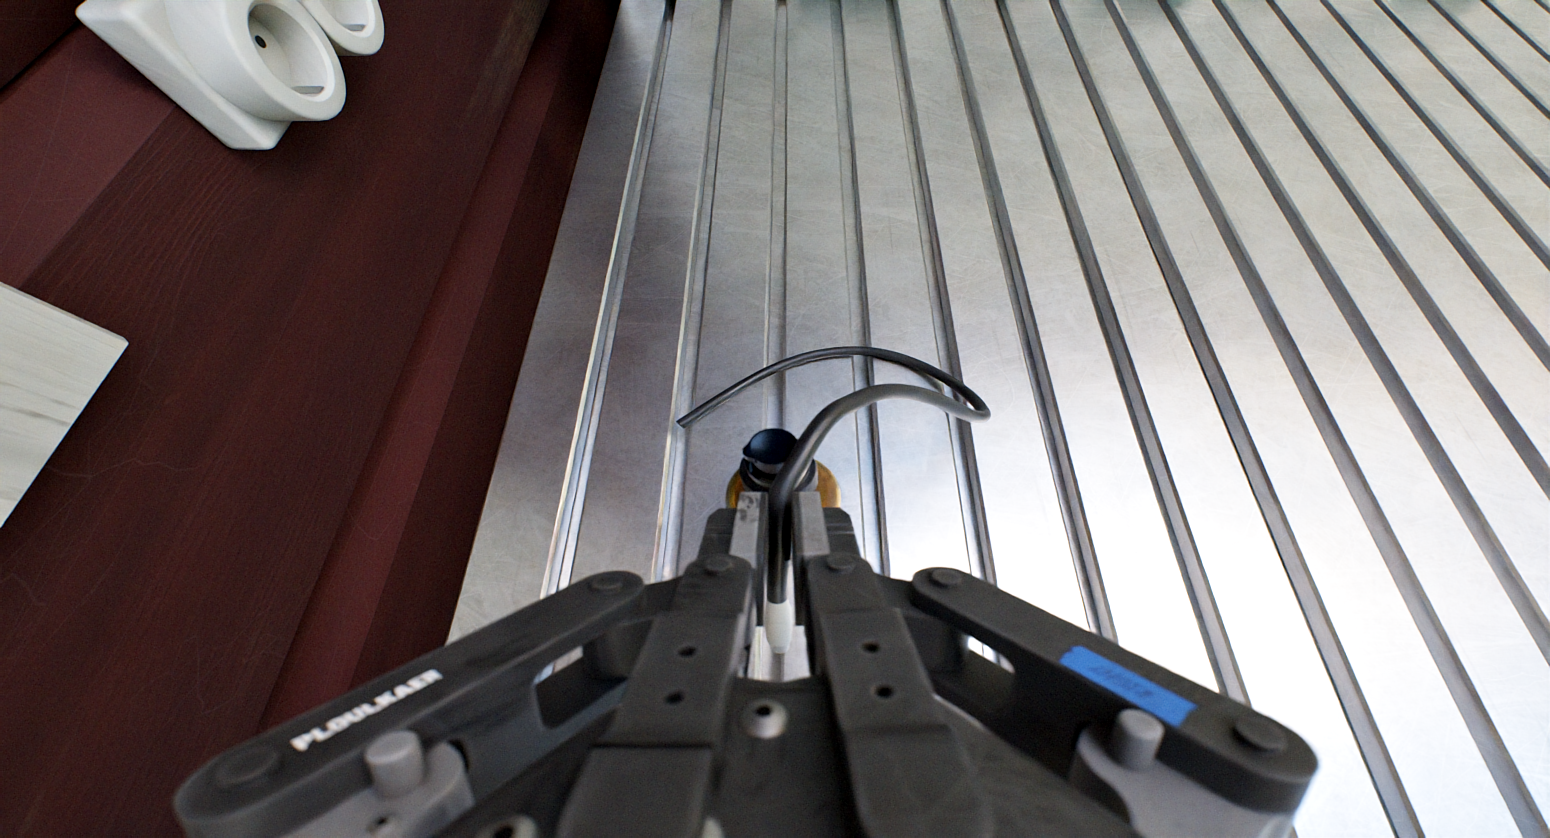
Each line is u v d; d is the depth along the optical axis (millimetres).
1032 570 256
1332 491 275
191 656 258
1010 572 255
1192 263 346
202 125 264
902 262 345
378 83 373
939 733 65
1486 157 396
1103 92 429
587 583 106
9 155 212
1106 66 445
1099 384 304
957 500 272
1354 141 403
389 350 381
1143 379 305
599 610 97
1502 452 286
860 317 339
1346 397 301
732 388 294
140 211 240
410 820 67
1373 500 274
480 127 489
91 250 223
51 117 224
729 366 308
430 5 426
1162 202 372
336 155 339
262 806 62
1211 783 72
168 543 249
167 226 250
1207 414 295
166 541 248
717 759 67
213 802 62
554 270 340
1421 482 278
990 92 428
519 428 289
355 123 354
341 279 342
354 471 351
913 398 187
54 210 215
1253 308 329
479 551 258
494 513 267
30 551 205
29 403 190
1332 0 495
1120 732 76
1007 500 272
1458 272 344
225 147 275
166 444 248
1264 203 372
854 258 362
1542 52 464
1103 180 381
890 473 278
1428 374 308
